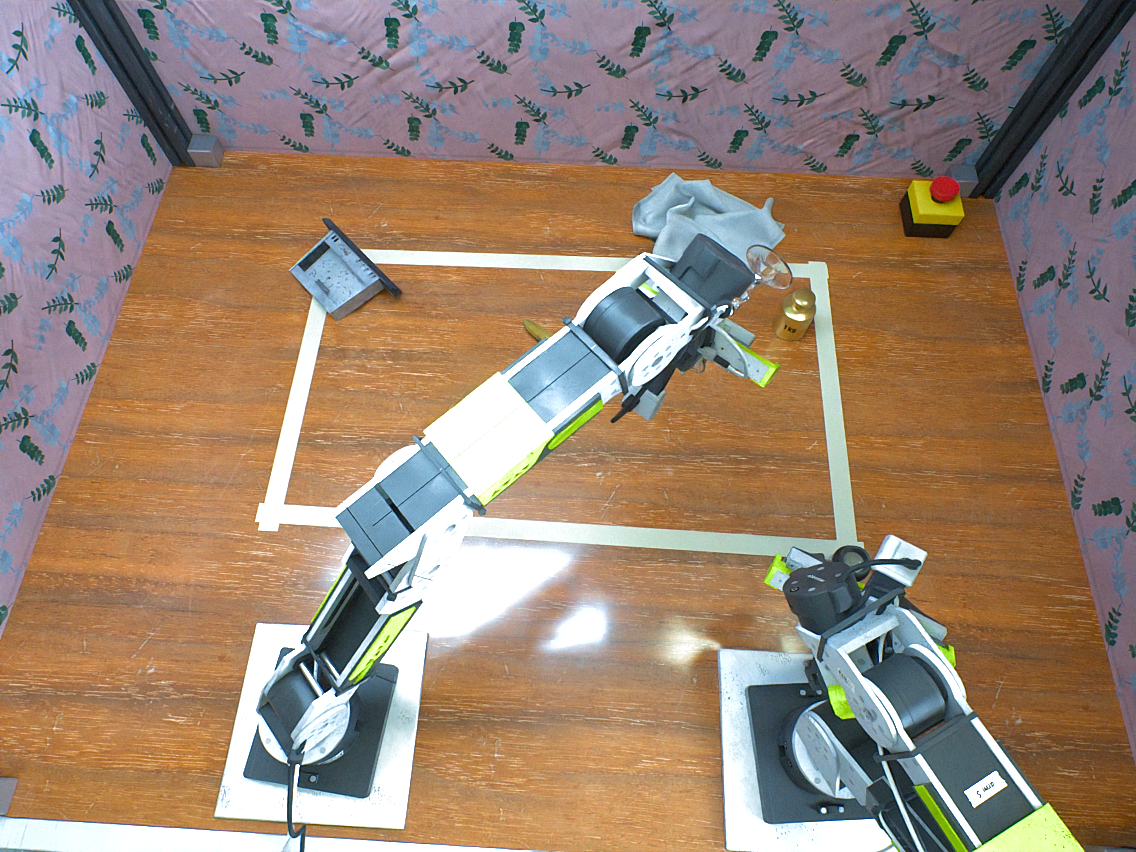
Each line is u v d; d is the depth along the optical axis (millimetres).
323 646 737
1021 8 949
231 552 957
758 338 1092
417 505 550
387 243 1169
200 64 1097
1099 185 954
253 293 1129
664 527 970
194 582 941
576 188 1216
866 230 1177
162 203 1205
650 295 743
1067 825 822
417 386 1060
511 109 1141
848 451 1015
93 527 972
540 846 815
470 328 1101
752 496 988
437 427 567
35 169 932
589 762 851
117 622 920
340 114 1168
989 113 1099
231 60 1088
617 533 966
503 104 1133
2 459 901
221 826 824
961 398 1049
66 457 1014
